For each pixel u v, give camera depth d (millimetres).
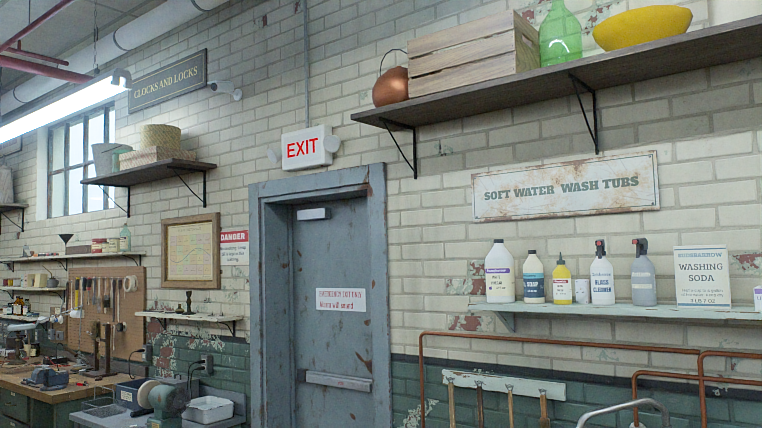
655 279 1841
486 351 2215
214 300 3340
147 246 3848
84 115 4757
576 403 1987
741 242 1695
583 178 1986
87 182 3806
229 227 3281
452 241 2332
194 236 3476
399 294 2492
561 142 2056
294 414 3148
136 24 3507
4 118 5692
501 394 2166
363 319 2872
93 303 4167
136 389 3262
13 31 4030
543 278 1995
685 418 1771
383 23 2610
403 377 2459
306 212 3093
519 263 2142
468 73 1992
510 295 2037
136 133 4002
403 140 2507
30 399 3585
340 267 2986
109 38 3725
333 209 3034
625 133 1918
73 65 4091
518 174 2142
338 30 2785
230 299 3245
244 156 3216
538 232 2098
